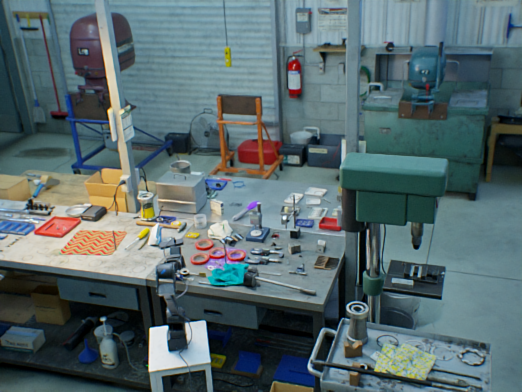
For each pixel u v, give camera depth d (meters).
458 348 2.989
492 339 4.372
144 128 8.061
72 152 7.959
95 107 6.712
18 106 8.502
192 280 3.512
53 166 7.571
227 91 7.498
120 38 6.654
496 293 4.839
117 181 4.627
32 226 4.137
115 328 4.439
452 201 6.225
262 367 3.957
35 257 3.839
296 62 7.036
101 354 4.043
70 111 6.782
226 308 3.499
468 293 4.851
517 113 6.371
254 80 7.338
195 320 4.420
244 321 3.496
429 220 3.105
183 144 7.689
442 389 2.684
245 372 3.924
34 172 5.300
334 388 2.780
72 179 5.130
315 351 2.976
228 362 4.056
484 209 6.046
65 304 4.514
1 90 8.479
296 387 2.716
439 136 6.034
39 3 7.904
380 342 3.045
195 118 7.772
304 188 4.514
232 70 7.373
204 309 3.569
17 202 4.550
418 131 6.076
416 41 6.696
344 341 3.062
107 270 3.657
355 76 3.241
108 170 4.623
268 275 3.517
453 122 5.942
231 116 7.603
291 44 7.110
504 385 3.989
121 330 4.415
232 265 3.608
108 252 3.834
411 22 6.636
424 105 5.933
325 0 6.802
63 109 8.441
